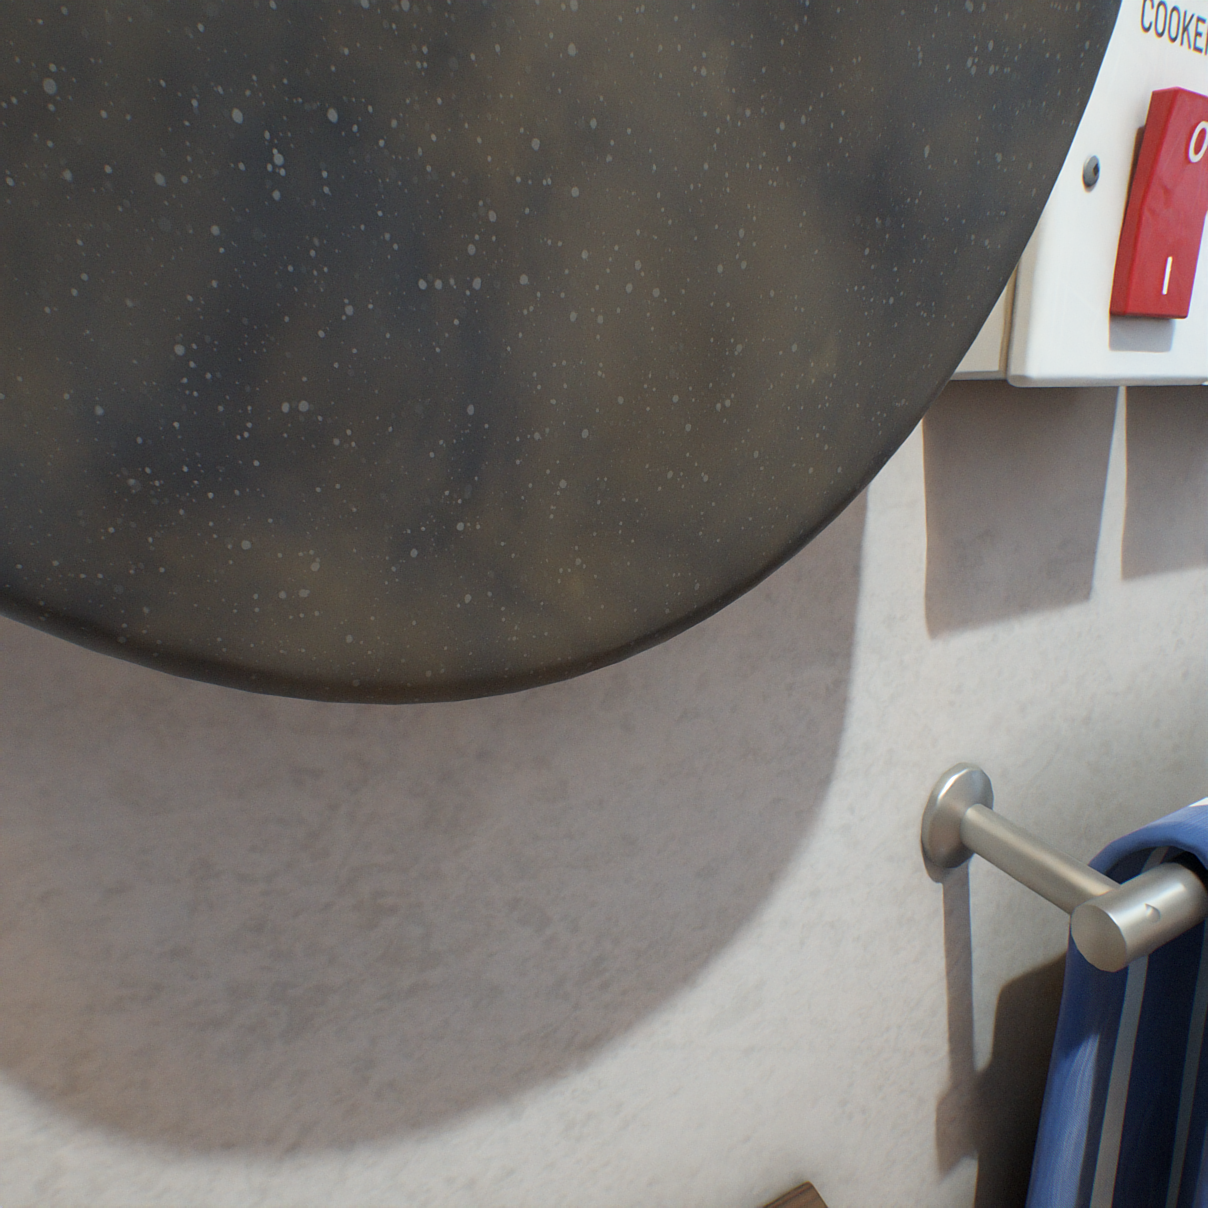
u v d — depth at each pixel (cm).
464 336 8.2
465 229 7.8
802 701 21.3
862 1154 27.1
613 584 10.3
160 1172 15.6
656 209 8.7
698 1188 23.4
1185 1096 29.0
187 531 7.6
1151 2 16.9
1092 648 27.5
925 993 26.9
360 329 7.7
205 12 6.3
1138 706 29.8
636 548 10.2
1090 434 25.0
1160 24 17.2
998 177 10.8
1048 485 24.5
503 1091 19.2
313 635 8.6
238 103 6.6
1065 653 26.8
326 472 8.1
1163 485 27.5
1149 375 19.7
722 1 8.2
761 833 21.6
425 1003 17.7
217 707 14.3
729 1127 23.5
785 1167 25.2
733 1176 24.1
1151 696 30.1
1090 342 18.3
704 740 20.0
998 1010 29.4
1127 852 22.5
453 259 7.9
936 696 24.0
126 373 6.9
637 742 19.0
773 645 20.4
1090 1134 26.9
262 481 7.8
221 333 7.2
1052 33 10.4
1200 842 20.6
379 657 9.1
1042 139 11.0
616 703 18.5
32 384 6.6
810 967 23.8
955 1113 29.5
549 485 9.3
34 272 6.4
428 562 8.9
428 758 16.5
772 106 8.9
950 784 24.5
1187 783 32.9
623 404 9.4
